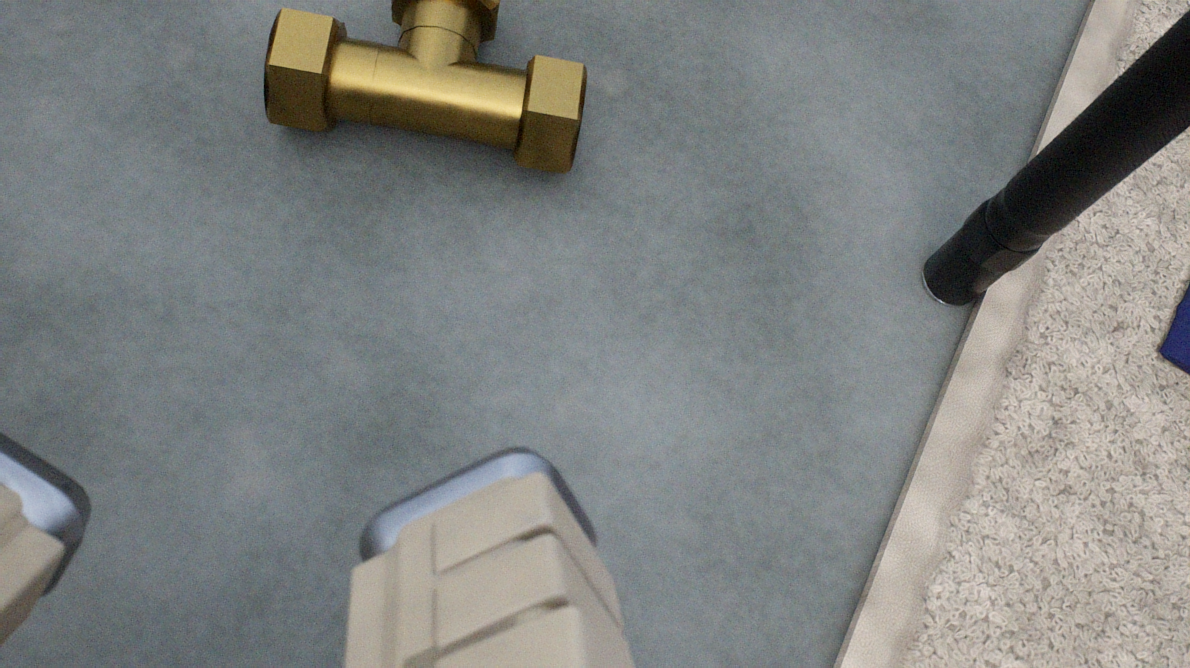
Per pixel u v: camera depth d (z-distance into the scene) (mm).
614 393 217
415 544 99
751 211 239
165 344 204
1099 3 278
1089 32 274
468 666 81
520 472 101
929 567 211
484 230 225
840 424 224
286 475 199
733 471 215
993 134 261
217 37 231
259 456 199
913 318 237
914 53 266
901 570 209
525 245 226
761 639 203
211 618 187
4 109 216
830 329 232
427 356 213
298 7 238
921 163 253
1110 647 211
